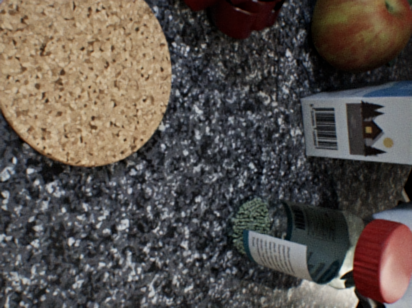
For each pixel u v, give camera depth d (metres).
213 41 0.283
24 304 0.213
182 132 0.271
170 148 0.266
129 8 0.232
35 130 0.204
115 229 0.244
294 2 0.337
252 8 0.259
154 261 0.264
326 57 0.343
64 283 0.226
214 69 0.286
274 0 0.263
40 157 0.212
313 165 0.372
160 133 0.260
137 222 0.254
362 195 0.435
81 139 0.220
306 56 0.353
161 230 0.266
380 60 0.329
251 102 0.313
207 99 0.284
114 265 0.245
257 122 0.319
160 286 0.269
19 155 0.205
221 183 0.298
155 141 0.258
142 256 0.258
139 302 0.259
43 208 0.215
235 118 0.303
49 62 0.206
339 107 0.328
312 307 0.388
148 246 0.261
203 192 0.288
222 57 0.290
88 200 0.231
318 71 0.366
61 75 0.210
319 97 0.342
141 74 0.241
